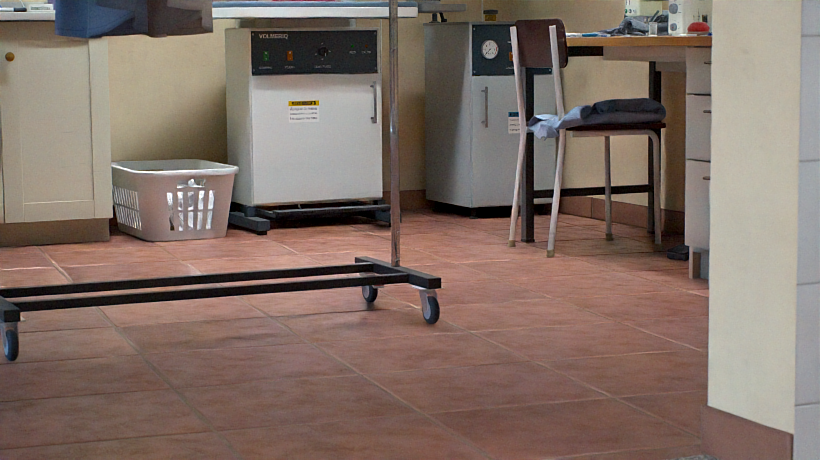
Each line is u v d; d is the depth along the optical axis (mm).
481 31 6858
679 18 5427
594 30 6819
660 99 6311
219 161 6959
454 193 7048
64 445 3106
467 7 7363
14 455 3035
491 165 6919
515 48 5922
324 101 6614
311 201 6653
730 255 2894
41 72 6090
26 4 6545
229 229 6655
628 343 4085
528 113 6082
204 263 5643
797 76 2699
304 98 6578
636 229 6518
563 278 5202
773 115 2762
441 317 4494
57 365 3879
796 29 2695
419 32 7279
